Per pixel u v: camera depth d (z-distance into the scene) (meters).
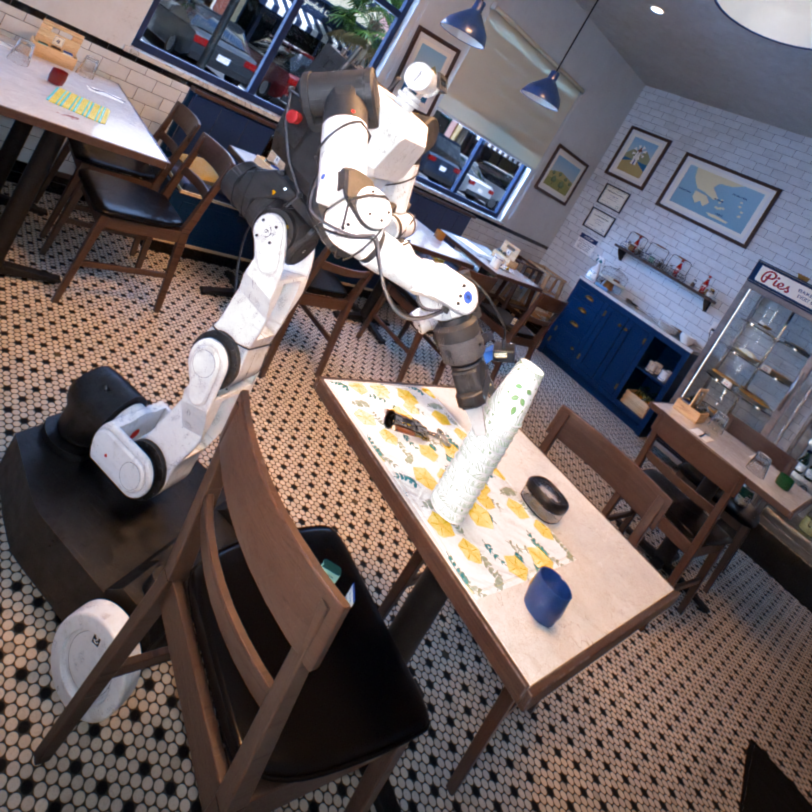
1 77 2.059
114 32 2.985
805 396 4.473
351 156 0.984
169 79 3.247
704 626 2.621
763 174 5.219
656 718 1.927
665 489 2.669
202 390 1.298
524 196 5.793
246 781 0.747
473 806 1.348
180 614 0.970
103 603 1.142
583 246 6.192
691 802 1.690
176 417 1.369
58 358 1.977
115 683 1.073
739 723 2.131
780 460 3.226
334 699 0.939
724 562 2.911
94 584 1.188
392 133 1.193
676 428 2.475
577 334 5.437
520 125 5.266
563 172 6.017
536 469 1.457
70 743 1.065
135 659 1.066
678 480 2.413
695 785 1.755
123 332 2.311
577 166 6.132
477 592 0.924
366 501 2.155
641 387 5.003
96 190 2.331
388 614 1.728
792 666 2.713
